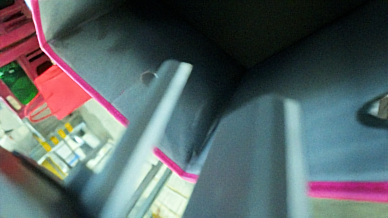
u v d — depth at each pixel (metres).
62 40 0.224
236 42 0.260
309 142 0.108
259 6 0.218
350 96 0.107
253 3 0.220
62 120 3.019
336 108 0.109
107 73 0.217
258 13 0.223
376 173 0.074
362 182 0.075
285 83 0.170
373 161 0.077
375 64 0.110
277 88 0.174
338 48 0.147
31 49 0.705
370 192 0.071
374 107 0.094
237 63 0.273
